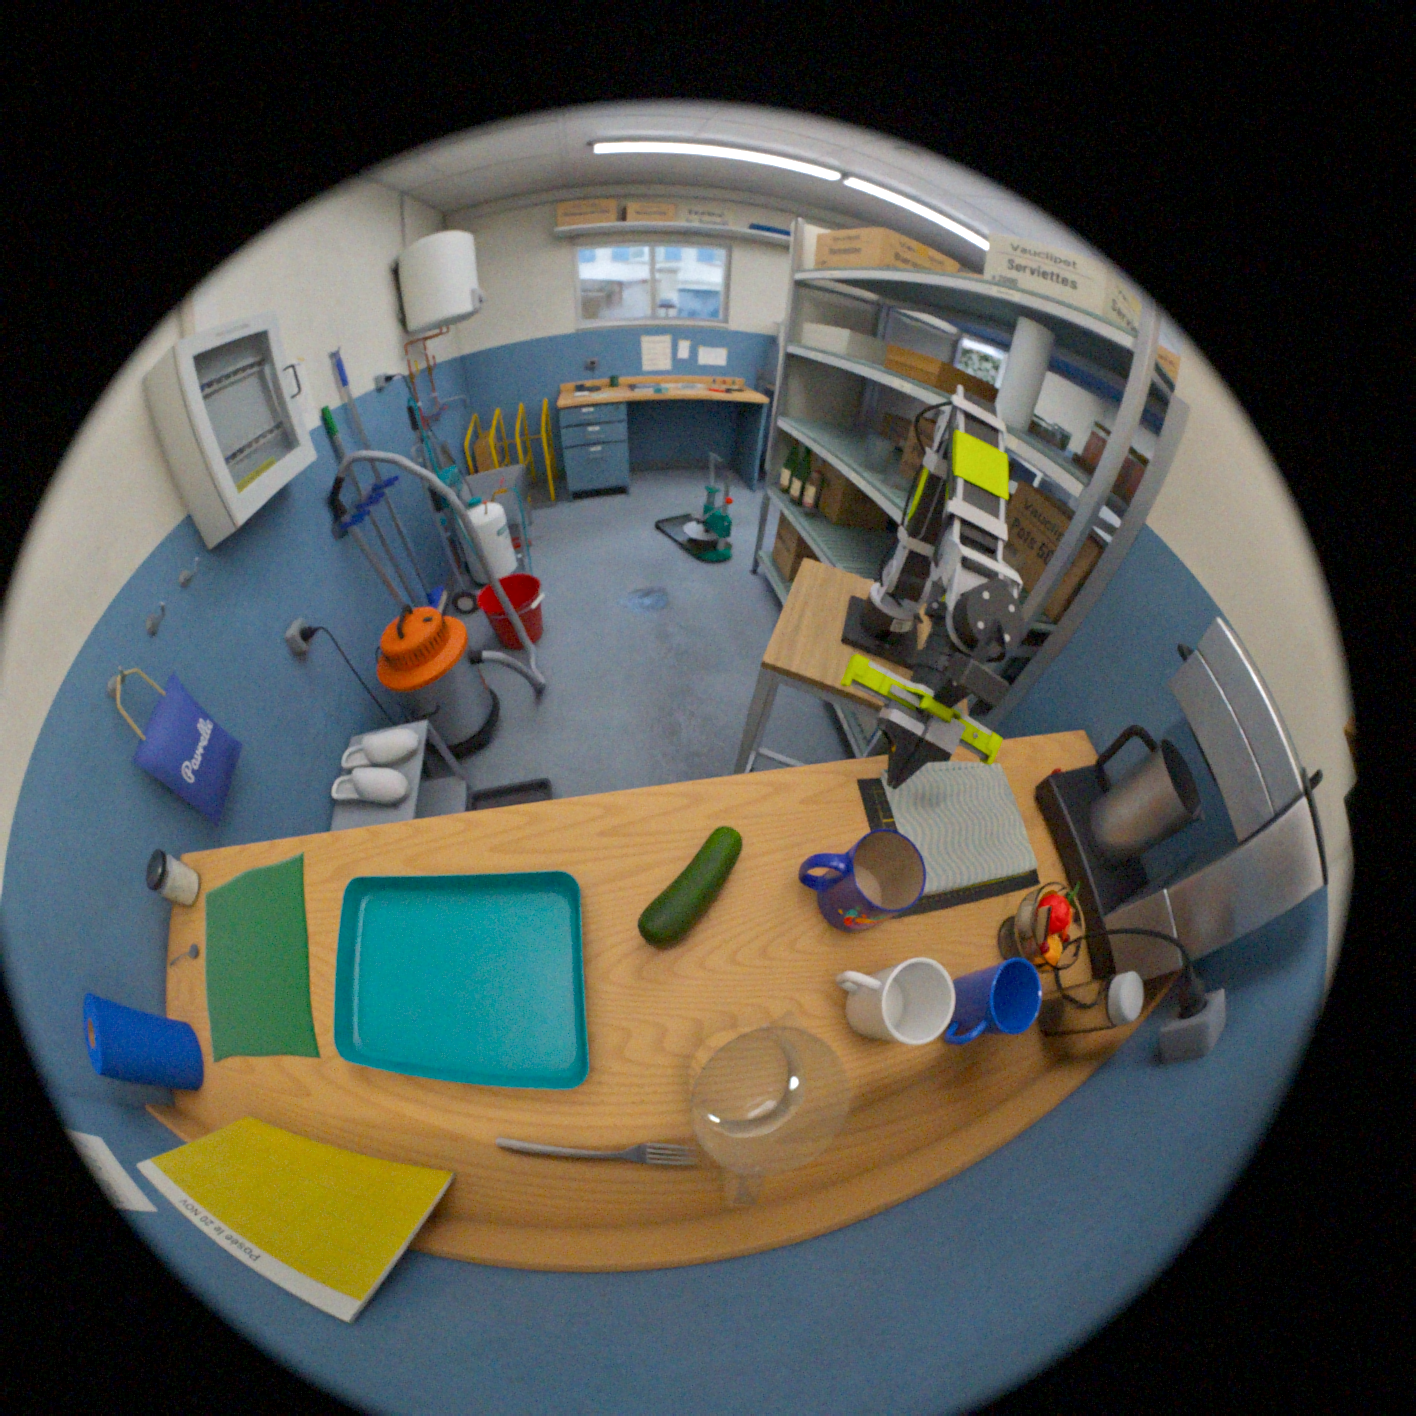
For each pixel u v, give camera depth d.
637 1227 0.272
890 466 1.085
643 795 0.505
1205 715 0.186
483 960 0.407
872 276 0.450
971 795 0.500
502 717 1.662
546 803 0.499
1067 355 0.291
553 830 0.482
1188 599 0.256
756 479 2.641
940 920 0.429
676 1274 0.193
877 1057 0.360
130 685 0.299
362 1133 0.295
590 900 0.445
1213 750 0.179
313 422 0.661
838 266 0.549
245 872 0.433
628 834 0.481
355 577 1.132
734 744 1.603
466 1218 0.262
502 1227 0.258
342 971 0.370
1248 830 0.127
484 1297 0.139
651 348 1.968
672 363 2.100
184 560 0.378
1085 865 0.403
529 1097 0.343
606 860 0.466
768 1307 0.131
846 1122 0.328
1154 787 0.296
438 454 1.434
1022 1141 0.217
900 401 1.239
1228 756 0.157
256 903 0.414
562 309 1.561
